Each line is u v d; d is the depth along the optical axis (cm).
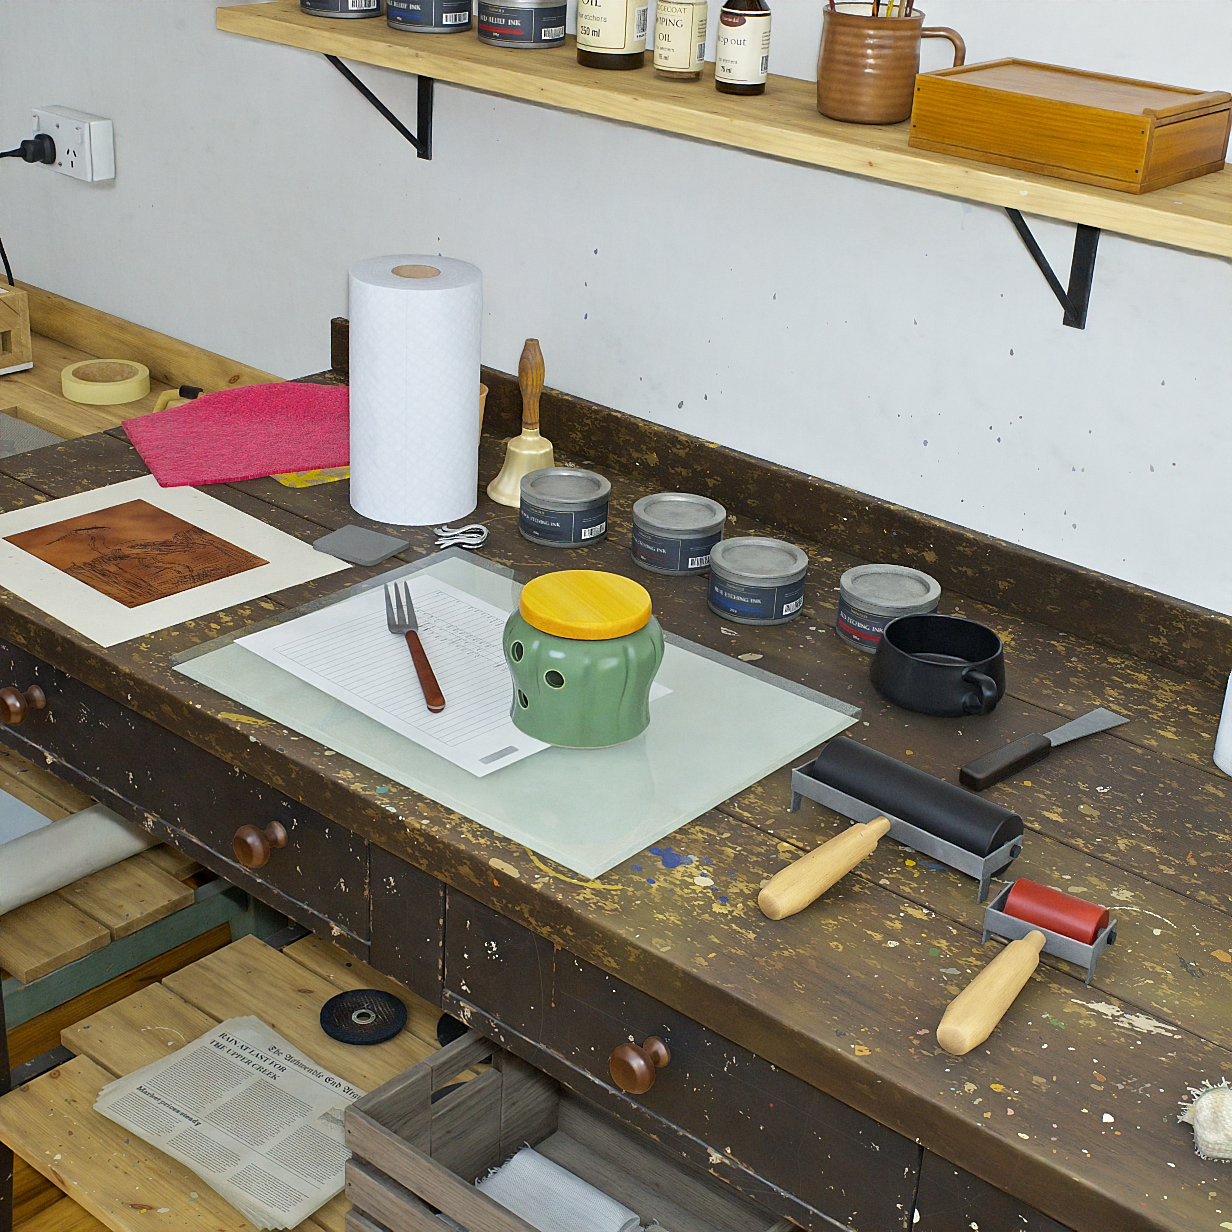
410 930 153.0
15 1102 216.4
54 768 181.7
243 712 155.9
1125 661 172.3
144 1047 226.1
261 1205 201.1
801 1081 129.6
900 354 184.3
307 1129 211.9
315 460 203.7
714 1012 127.3
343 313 234.0
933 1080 118.9
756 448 198.8
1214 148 153.0
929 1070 119.7
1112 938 129.4
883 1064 120.0
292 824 159.3
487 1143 205.3
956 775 152.6
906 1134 119.3
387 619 168.3
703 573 184.4
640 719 153.1
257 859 157.9
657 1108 139.9
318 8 199.4
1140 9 159.7
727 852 140.9
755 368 195.9
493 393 215.9
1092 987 128.4
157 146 248.1
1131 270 166.7
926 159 153.3
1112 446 172.7
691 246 196.8
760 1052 125.6
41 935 244.7
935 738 157.8
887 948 131.1
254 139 235.6
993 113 151.5
